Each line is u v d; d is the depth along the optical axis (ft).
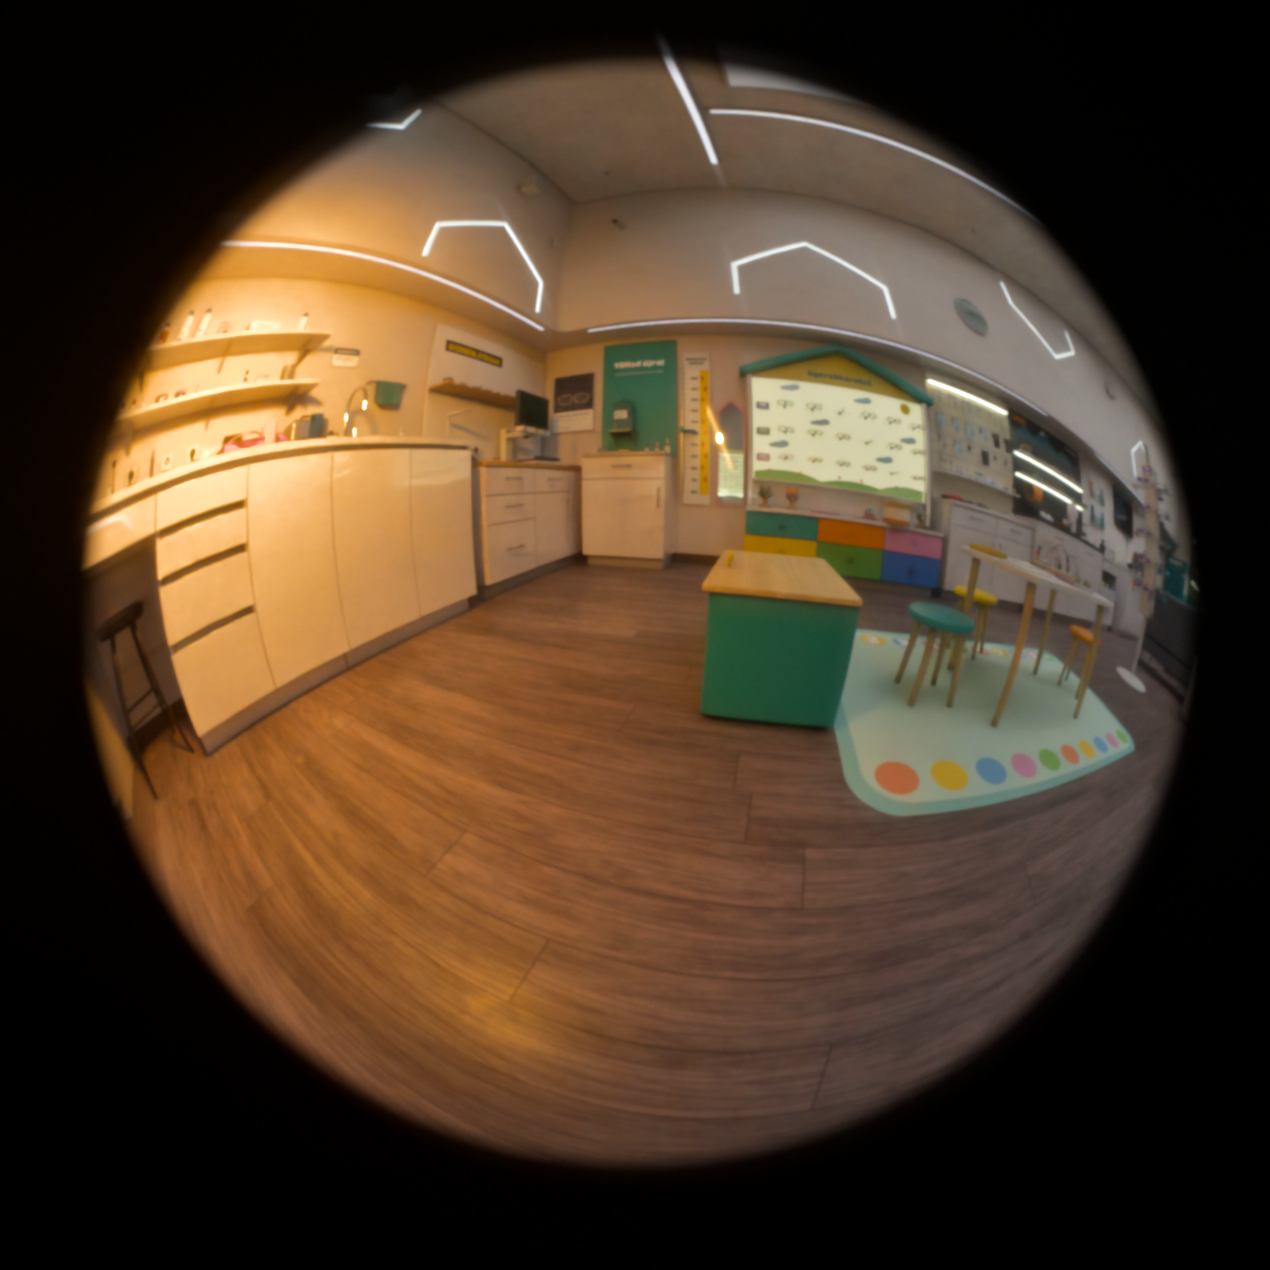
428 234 3.088
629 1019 0.881
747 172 4.036
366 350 4.319
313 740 2.513
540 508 8.402
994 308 3.662
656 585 8.267
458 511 5.670
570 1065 0.544
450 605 6.067
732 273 6.760
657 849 2.024
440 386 6.179
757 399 8.816
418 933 1.161
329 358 3.578
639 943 1.364
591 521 9.882
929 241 3.523
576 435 10.690
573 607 6.708
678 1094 0.356
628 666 4.514
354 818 1.838
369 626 4.186
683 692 3.931
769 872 1.777
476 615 6.230
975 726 2.748
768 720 3.231
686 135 2.436
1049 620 3.119
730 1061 0.550
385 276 3.349
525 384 9.511
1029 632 5.282
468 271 4.653
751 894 1.637
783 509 8.391
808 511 8.519
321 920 0.885
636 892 1.704
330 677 3.719
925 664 3.203
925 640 5.151
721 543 10.446
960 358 5.379
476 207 3.545
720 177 4.630
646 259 7.166
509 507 7.275
